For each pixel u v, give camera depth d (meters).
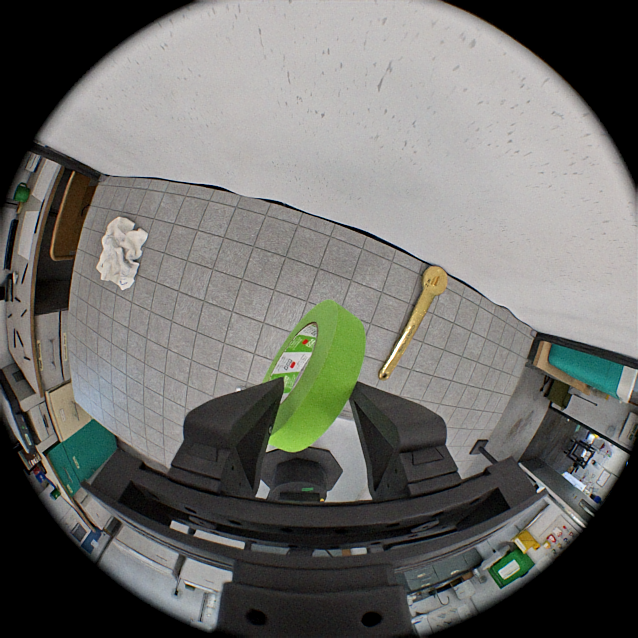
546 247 0.145
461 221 0.214
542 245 0.148
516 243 0.180
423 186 0.188
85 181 0.429
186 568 0.690
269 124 0.155
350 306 0.428
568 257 0.128
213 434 0.060
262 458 0.092
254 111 0.136
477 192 0.149
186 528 1.166
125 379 0.403
